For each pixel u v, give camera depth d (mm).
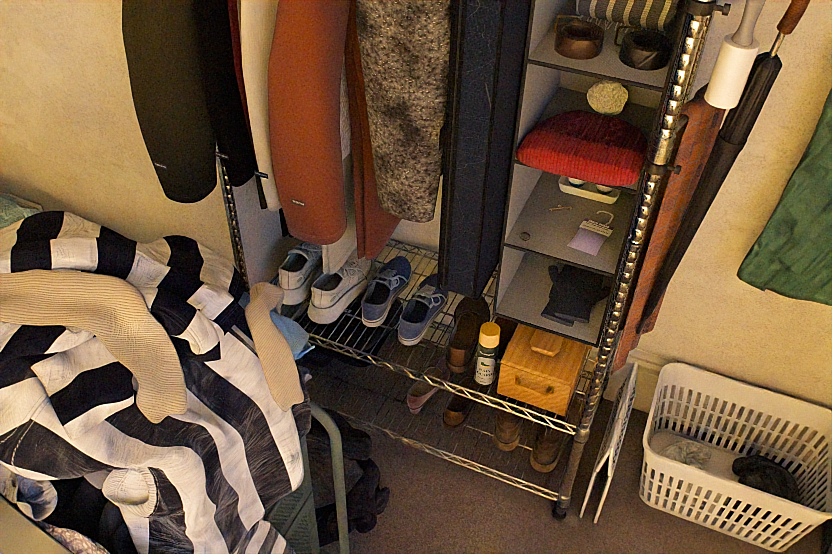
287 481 1220
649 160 1251
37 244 1023
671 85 1164
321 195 1369
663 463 1861
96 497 1082
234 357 1136
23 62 1862
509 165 1420
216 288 1141
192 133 1410
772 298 1867
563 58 1261
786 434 2044
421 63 1203
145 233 2097
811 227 1602
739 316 1938
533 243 1521
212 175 1516
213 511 1051
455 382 2325
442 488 2054
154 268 1081
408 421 2214
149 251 1161
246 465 1158
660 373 2040
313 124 1264
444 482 2068
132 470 991
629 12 1324
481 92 1191
